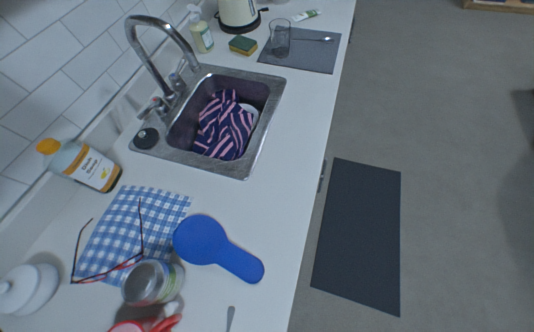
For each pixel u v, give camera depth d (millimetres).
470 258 1253
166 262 444
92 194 601
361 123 1771
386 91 1941
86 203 589
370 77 2038
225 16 922
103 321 456
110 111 654
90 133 612
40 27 490
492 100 1846
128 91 698
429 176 1517
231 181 608
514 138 1649
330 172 1560
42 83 512
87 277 461
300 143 664
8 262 499
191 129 813
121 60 681
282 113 726
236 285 479
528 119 1734
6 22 442
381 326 1111
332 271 1236
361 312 1143
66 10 528
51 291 459
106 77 647
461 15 2507
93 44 597
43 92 517
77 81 578
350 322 1123
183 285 483
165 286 407
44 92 519
